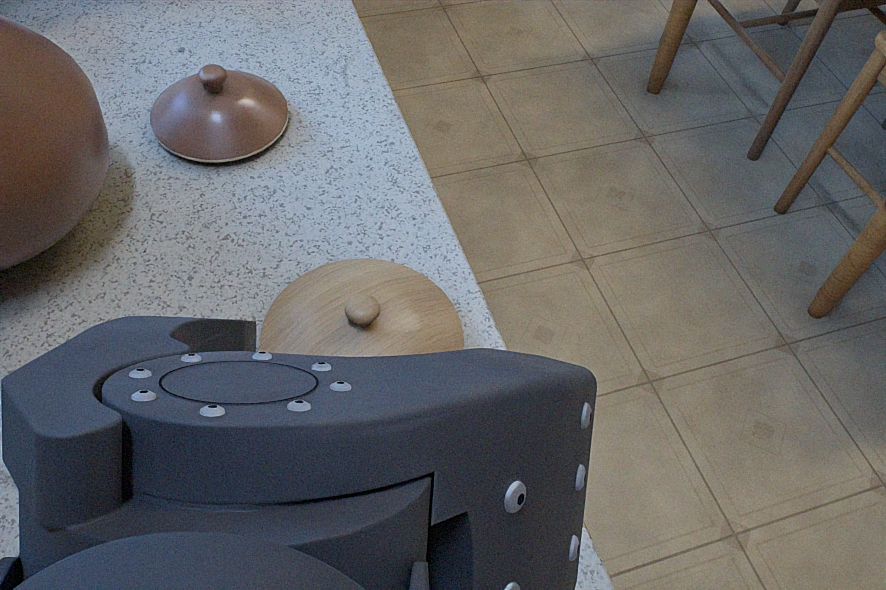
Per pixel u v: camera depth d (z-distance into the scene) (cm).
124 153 46.3
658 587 123.8
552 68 199.0
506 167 176.9
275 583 8.9
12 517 33.4
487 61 198.9
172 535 9.5
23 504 11.2
